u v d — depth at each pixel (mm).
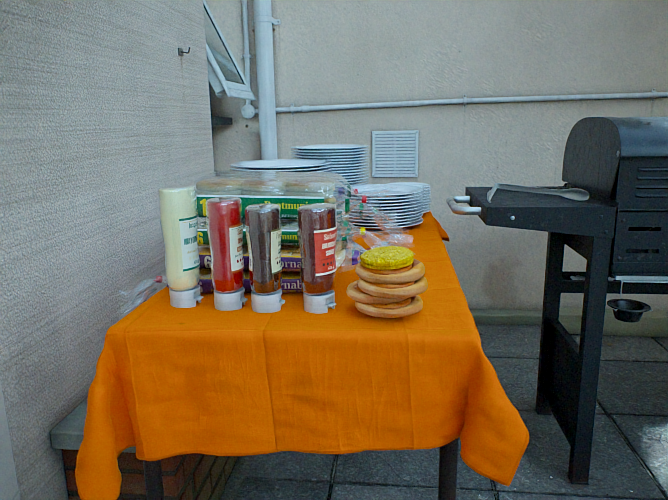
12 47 1110
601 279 1482
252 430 951
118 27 1533
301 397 928
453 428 933
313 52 2770
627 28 2595
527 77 2689
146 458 970
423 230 1734
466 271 2936
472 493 1594
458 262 2929
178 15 1956
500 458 858
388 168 2846
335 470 1717
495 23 2651
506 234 2869
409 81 2752
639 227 1489
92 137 1406
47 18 1220
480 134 2772
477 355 878
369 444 938
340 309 1025
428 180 2850
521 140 2757
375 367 903
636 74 2634
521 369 2370
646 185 1425
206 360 935
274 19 2742
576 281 1909
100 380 936
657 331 2676
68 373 1309
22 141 1141
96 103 1423
